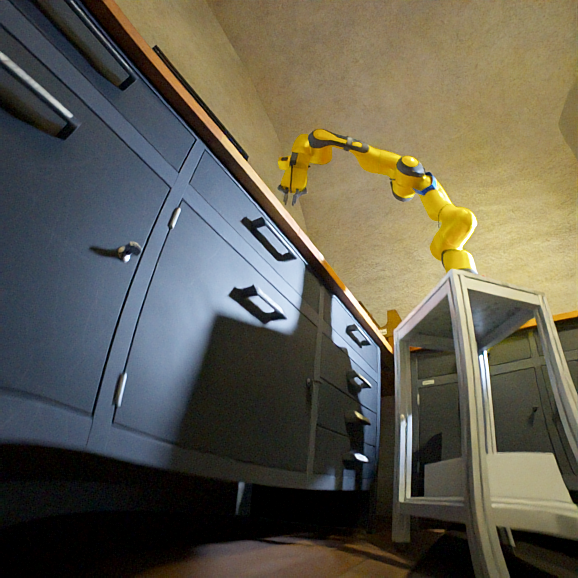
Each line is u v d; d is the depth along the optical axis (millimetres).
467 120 2099
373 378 1361
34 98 369
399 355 1098
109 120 466
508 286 882
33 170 352
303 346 904
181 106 615
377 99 2285
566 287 1836
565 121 1887
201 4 2001
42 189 359
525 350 1263
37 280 338
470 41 1877
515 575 660
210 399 569
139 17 1452
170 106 605
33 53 383
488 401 1069
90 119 435
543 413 1112
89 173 426
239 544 744
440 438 1278
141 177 521
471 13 1815
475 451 612
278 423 729
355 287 2592
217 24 2146
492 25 1815
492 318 1039
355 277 2597
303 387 859
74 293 382
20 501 743
